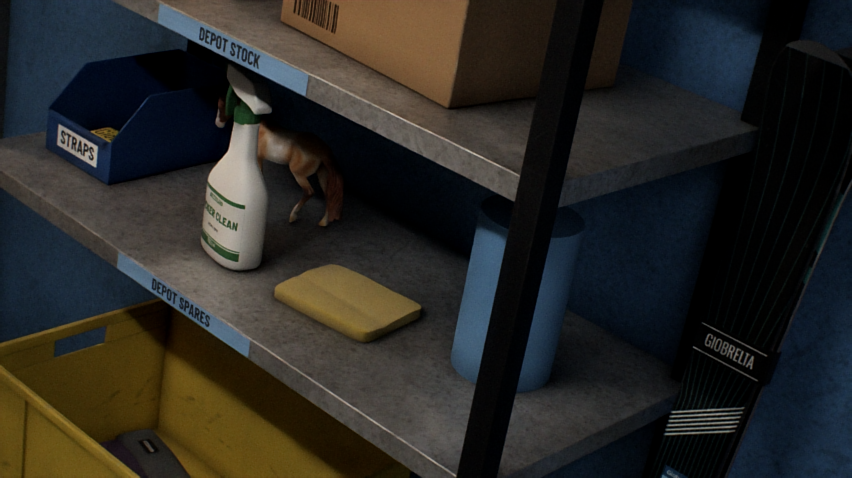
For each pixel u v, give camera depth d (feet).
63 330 7.432
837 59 4.718
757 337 5.131
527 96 5.082
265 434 7.611
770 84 4.975
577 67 4.199
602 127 4.941
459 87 4.829
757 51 5.357
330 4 5.217
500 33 4.844
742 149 5.196
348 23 5.159
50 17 8.553
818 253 5.002
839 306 5.323
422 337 5.700
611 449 6.214
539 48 5.006
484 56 4.842
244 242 5.890
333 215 6.312
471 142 4.586
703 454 5.286
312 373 5.301
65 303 9.049
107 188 6.499
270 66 5.078
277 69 5.056
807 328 5.435
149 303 7.831
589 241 6.080
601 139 4.824
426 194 6.684
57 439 6.751
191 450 8.098
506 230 5.171
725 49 5.450
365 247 6.381
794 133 4.972
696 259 5.725
